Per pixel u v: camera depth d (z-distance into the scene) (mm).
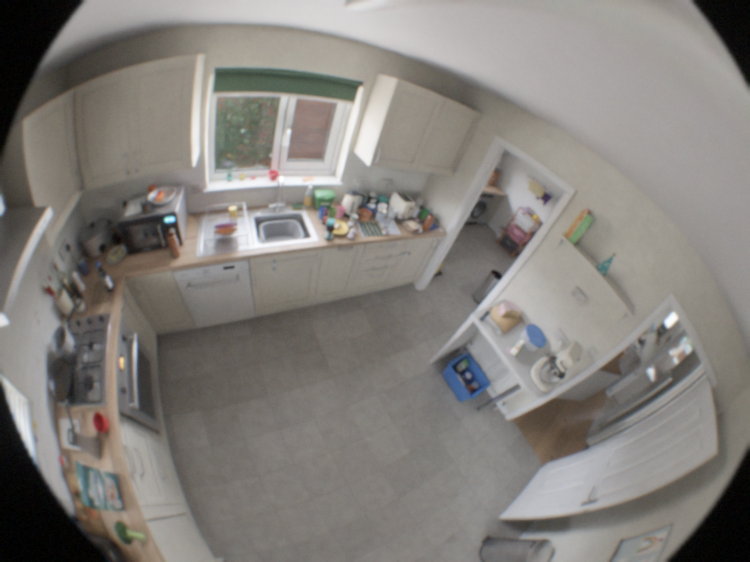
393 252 2478
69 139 365
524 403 2009
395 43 1084
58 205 403
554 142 1503
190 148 1071
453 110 1837
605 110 440
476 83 1556
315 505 1204
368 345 2408
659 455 525
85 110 386
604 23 91
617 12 61
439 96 1669
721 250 279
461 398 2177
